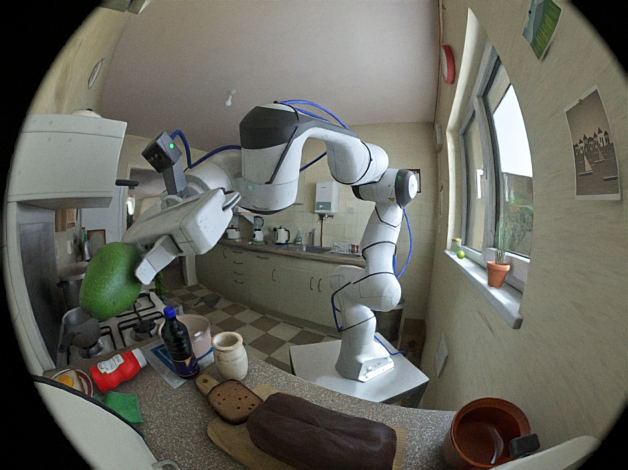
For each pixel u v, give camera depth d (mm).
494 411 154
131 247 118
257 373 339
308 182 2536
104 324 303
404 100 1533
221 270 2558
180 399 198
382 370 589
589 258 97
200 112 1583
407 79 1200
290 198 306
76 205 214
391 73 1160
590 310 78
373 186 554
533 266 250
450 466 98
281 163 248
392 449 128
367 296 509
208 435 143
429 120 1825
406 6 467
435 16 481
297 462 119
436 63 914
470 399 346
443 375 699
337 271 626
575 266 127
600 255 75
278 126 211
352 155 377
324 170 2434
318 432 150
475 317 534
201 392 238
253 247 2182
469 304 628
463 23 292
